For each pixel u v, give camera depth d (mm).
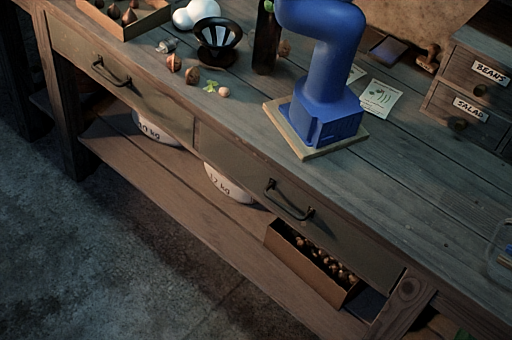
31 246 1856
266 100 1248
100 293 1775
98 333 1689
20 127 2123
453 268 1010
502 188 1156
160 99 1348
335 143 1160
